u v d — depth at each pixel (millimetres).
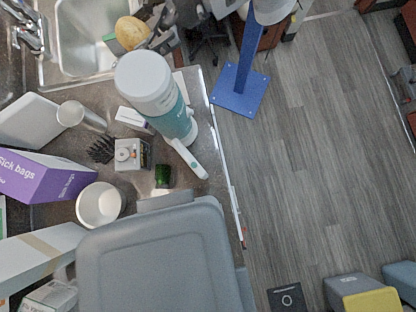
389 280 1171
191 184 422
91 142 440
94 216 390
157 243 182
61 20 507
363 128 1379
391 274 1149
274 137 1375
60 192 343
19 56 468
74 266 398
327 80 1442
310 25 1520
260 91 1420
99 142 399
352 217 1280
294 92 1429
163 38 252
